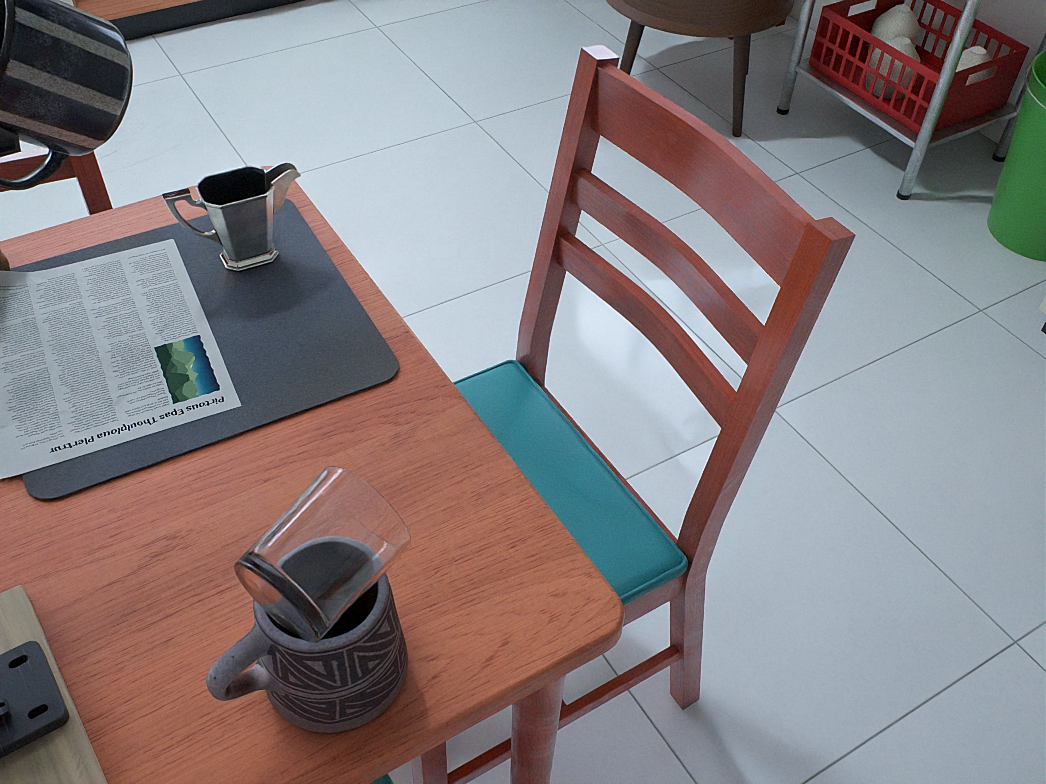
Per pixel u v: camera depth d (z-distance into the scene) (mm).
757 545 1793
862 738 1551
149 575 835
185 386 977
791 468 1918
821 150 2672
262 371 995
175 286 1077
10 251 1114
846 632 1678
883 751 1538
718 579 1741
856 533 1818
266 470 914
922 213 2493
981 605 1722
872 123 2772
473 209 2447
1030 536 1825
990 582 1755
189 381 982
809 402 2038
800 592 1728
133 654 785
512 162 2589
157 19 2966
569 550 865
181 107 2720
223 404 963
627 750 1527
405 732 749
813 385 2071
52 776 702
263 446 933
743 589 1729
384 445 939
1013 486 1904
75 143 642
